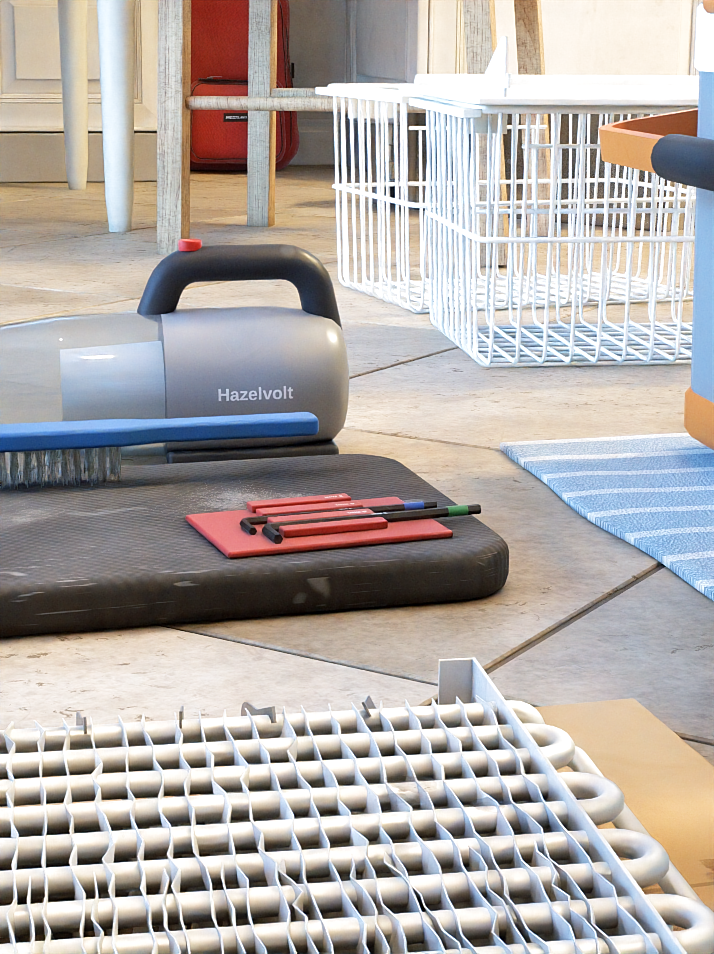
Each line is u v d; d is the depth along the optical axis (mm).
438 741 662
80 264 2369
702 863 659
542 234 2723
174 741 668
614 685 861
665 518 1139
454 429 1411
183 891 622
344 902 538
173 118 2431
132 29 2680
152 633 928
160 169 2451
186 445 1269
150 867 556
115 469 1116
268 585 945
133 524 1024
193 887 599
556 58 3599
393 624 946
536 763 637
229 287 2172
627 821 627
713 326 1252
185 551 972
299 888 538
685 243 1648
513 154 1870
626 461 1293
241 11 3839
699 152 1064
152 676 867
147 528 1016
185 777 624
